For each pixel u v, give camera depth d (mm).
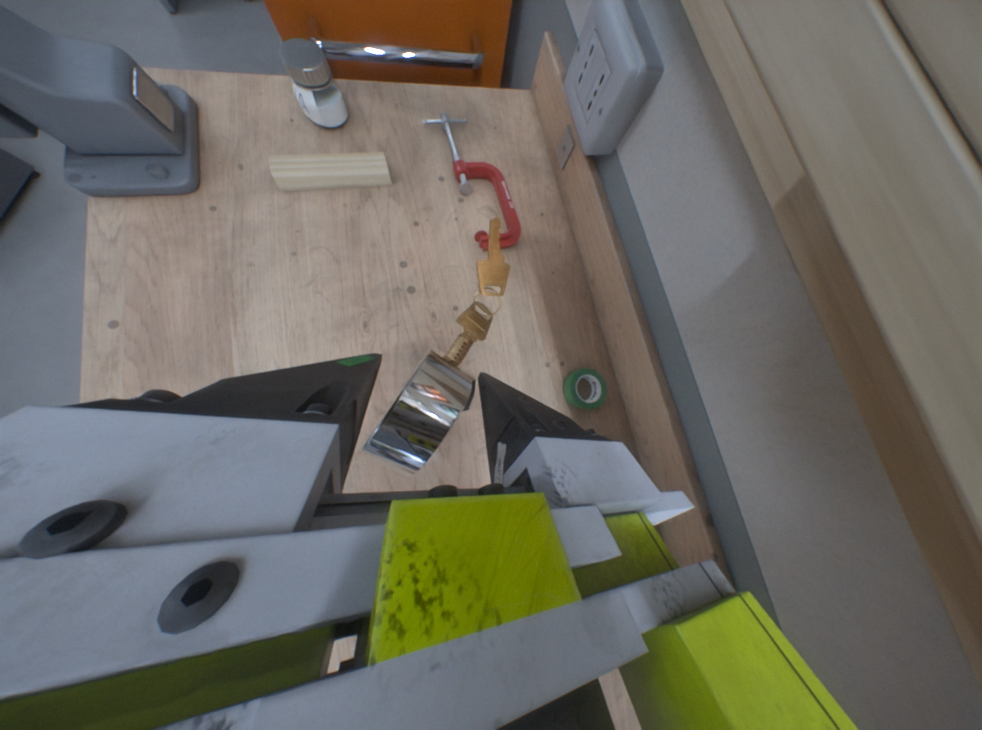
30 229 1002
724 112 190
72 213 1040
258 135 321
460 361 141
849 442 159
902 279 53
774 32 64
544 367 331
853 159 56
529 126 408
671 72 220
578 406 315
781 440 193
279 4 372
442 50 425
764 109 148
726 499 242
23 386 907
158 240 276
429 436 99
